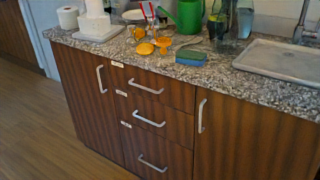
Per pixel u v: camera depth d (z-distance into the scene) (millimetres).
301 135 833
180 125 1150
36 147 1961
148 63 1056
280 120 852
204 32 1285
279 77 886
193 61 997
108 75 1288
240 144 999
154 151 1365
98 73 1267
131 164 1575
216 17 1120
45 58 2709
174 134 1203
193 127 1108
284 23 1162
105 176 1706
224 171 1123
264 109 867
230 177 1119
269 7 1177
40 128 2141
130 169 1612
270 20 1191
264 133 912
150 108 1217
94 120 1588
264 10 1196
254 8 1217
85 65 1365
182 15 1226
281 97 808
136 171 1579
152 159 1412
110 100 1382
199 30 1269
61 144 1974
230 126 987
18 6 2511
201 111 987
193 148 1176
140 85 1132
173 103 1110
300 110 775
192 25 1237
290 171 923
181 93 1055
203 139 1106
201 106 975
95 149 1771
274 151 923
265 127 898
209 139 1085
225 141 1038
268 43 1115
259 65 976
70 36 1335
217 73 950
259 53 1058
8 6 2627
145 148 1402
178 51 1121
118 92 1305
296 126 829
